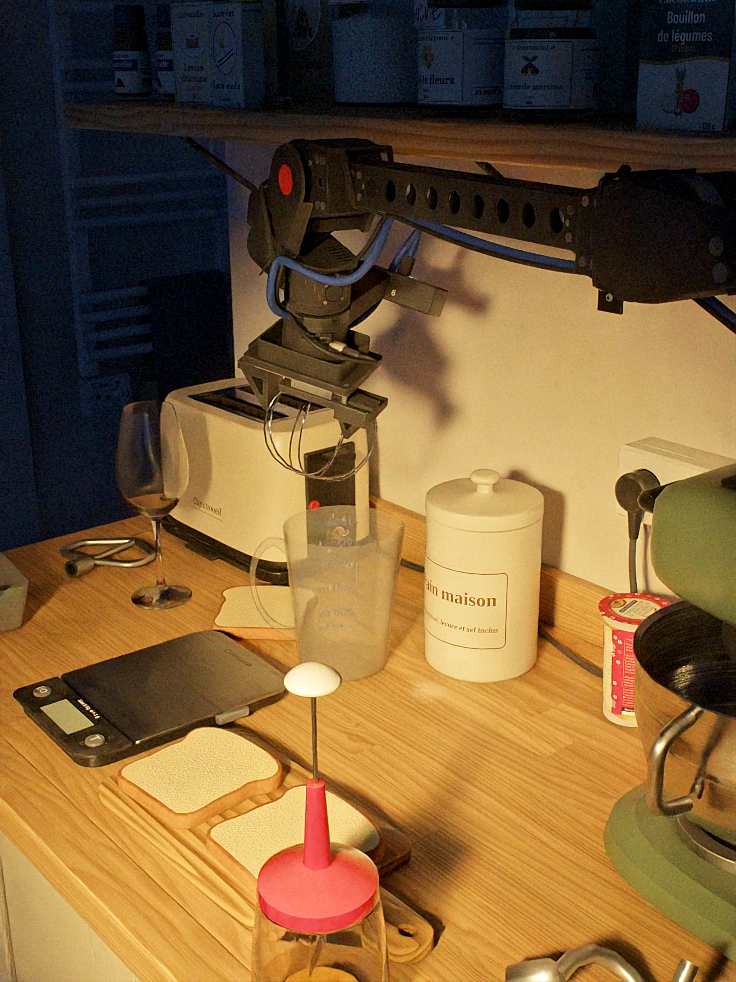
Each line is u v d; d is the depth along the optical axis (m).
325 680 0.702
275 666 1.255
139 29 1.406
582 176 1.196
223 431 1.436
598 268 0.681
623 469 1.177
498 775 1.063
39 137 2.518
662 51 0.846
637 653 0.882
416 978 0.831
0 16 2.406
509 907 0.899
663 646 0.956
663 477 1.142
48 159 2.542
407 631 1.329
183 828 0.968
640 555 1.245
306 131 1.096
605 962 0.809
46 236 2.582
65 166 2.507
